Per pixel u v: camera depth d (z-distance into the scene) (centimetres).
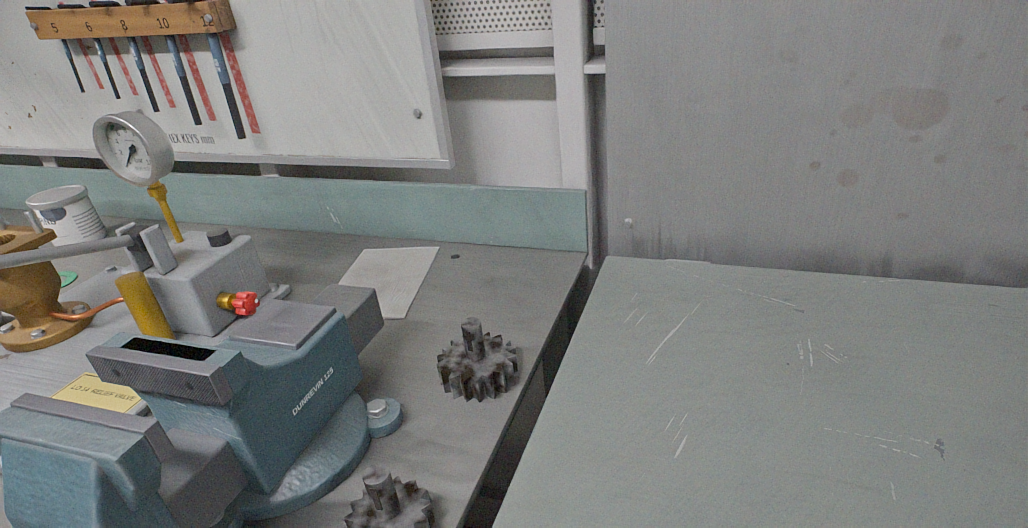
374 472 47.1
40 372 74.1
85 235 108.5
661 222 84.9
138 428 38.4
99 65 98.5
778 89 71.0
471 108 92.9
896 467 50.4
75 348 78.1
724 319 70.4
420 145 87.3
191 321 76.5
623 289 77.9
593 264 95.4
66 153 112.1
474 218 93.3
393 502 48.0
